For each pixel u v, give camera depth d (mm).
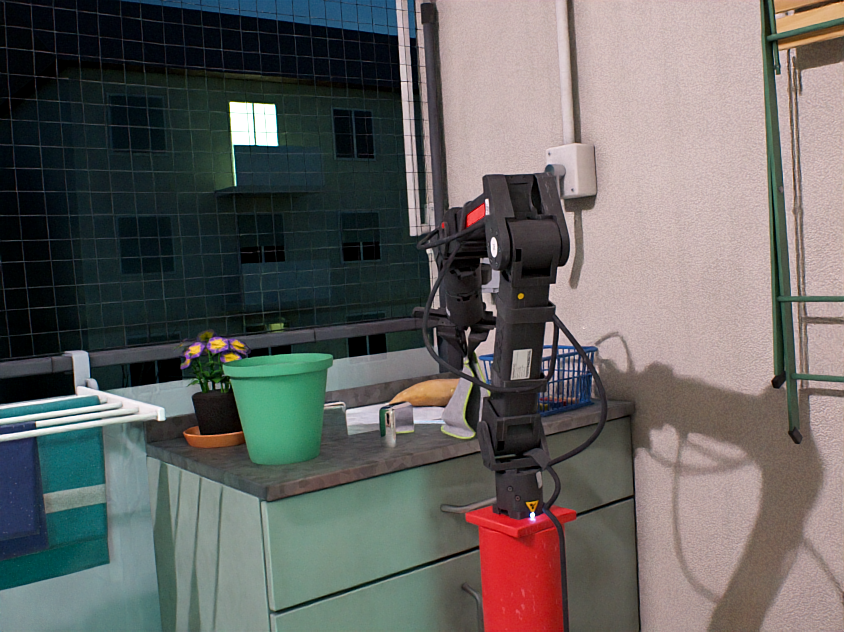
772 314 1365
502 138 1920
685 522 1621
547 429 1537
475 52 1965
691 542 1613
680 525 1630
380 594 1333
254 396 1312
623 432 1683
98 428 1363
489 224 1057
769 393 1466
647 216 1634
